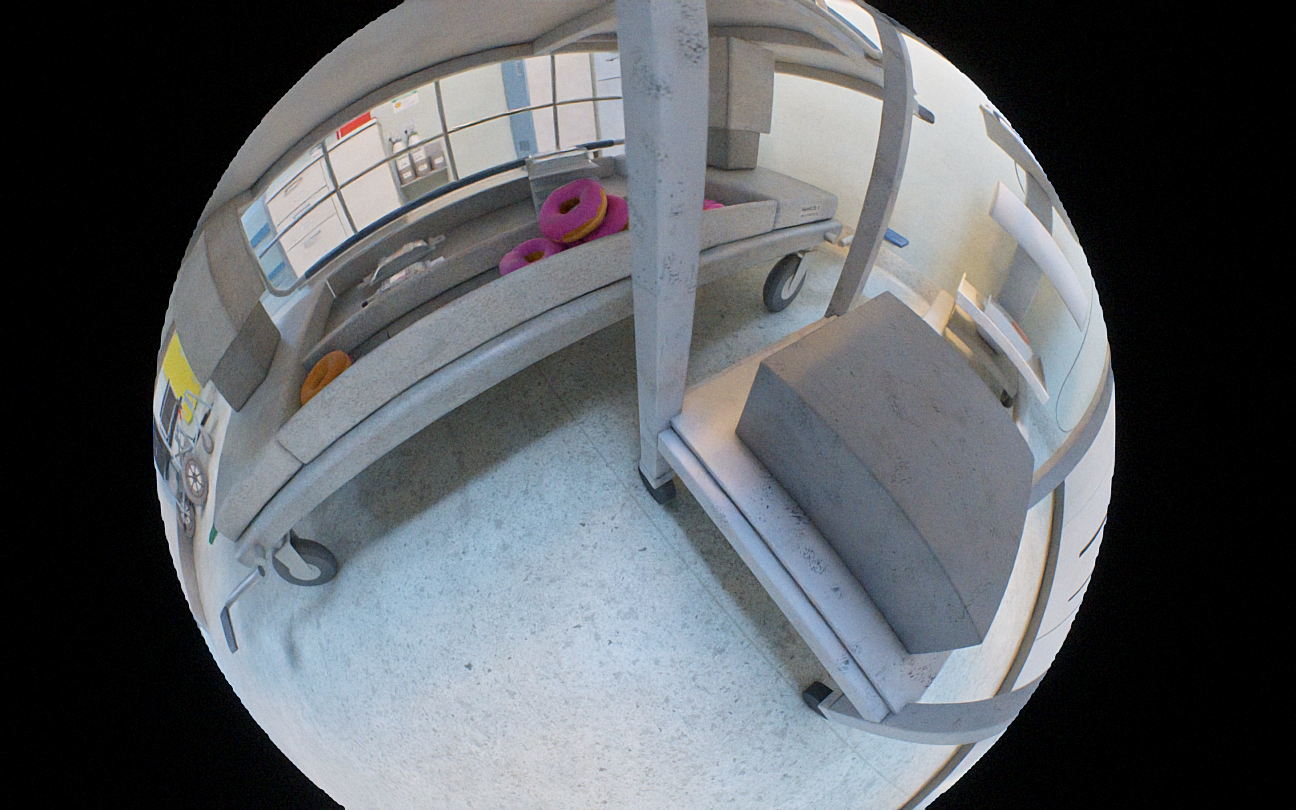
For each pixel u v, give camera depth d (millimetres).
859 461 180
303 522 467
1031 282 268
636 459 547
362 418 281
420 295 389
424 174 1508
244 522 184
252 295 211
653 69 81
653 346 238
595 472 536
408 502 508
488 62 328
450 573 439
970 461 167
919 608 153
